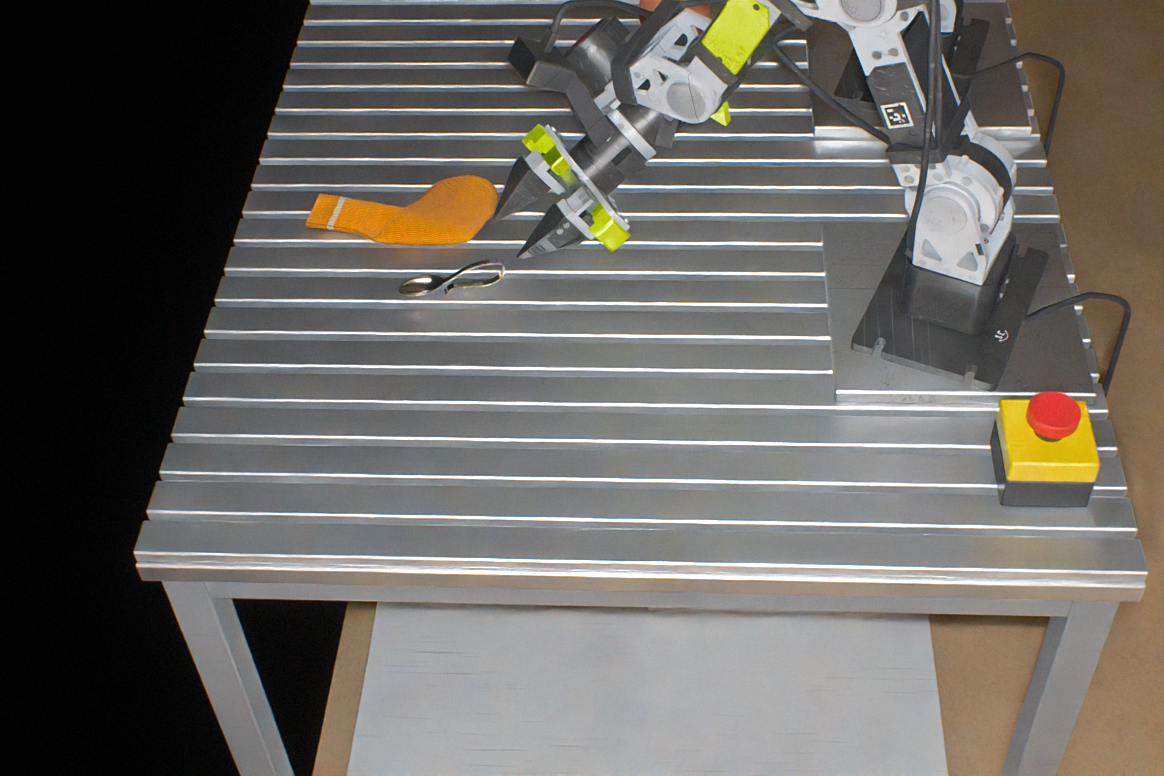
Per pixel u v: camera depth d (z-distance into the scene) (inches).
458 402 51.74
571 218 52.91
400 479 49.65
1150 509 90.47
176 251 58.02
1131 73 120.29
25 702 45.47
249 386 52.61
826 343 53.32
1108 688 82.23
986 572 46.15
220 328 54.66
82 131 48.96
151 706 56.16
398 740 71.54
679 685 73.00
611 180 53.91
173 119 57.44
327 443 51.08
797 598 48.05
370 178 60.23
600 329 53.86
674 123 52.97
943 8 60.64
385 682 73.76
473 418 51.17
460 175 60.14
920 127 47.35
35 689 46.15
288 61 73.39
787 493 48.41
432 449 50.28
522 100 63.40
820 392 51.36
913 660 73.44
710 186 59.08
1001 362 50.72
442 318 54.56
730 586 47.11
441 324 54.35
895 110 47.38
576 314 54.43
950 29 59.92
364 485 49.33
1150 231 107.40
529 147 56.35
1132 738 80.11
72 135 48.18
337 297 55.54
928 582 46.45
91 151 49.72
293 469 49.92
